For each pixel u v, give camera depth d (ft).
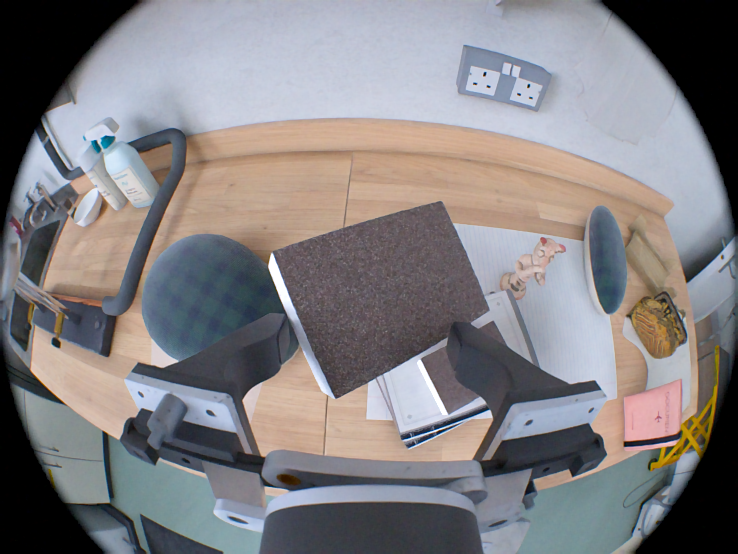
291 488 0.201
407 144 1.678
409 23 0.972
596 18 0.518
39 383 2.267
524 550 2.854
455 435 1.137
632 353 1.238
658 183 1.451
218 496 0.202
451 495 0.173
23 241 1.725
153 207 1.355
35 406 1.539
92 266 1.460
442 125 1.546
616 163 1.486
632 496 2.838
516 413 0.248
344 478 0.190
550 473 0.257
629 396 1.088
